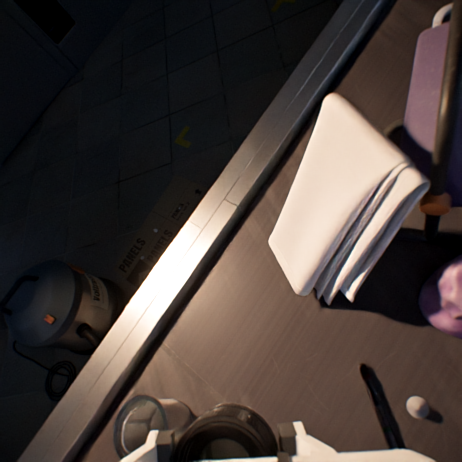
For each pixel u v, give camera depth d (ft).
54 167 7.609
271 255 1.793
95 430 1.798
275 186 1.939
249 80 6.351
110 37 8.773
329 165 1.256
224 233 1.936
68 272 4.535
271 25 6.683
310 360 1.535
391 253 1.575
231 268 1.852
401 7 2.074
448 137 0.937
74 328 4.496
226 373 1.653
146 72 7.639
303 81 2.073
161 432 0.745
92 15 8.405
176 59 7.406
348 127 1.138
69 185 7.179
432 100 1.122
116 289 5.259
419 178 0.978
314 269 1.442
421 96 1.153
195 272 1.894
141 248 5.796
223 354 1.693
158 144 6.628
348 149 1.157
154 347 1.849
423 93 1.153
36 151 8.108
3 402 5.714
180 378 1.730
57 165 7.594
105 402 1.804
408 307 1.468
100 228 6.373
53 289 4.315
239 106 6.201
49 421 1.857
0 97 7.761
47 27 7.845
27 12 7.474
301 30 6.327
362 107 1.918
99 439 1.771
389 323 1.473
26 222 7.263
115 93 7.783
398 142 1.762
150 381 1.785
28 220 7.257
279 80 6.073
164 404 1.522
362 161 1.110
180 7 8.090
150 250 5.708
